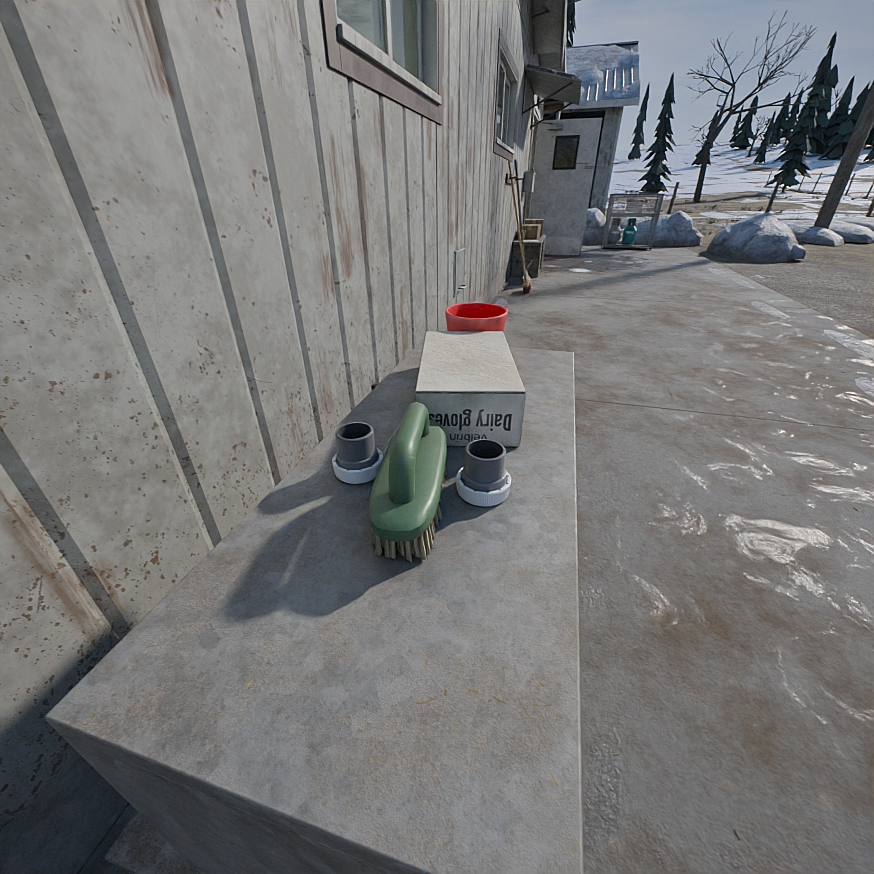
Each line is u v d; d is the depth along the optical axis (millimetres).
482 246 3447
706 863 703
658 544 1340
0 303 502
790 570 1244
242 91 814
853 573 1233
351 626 291
